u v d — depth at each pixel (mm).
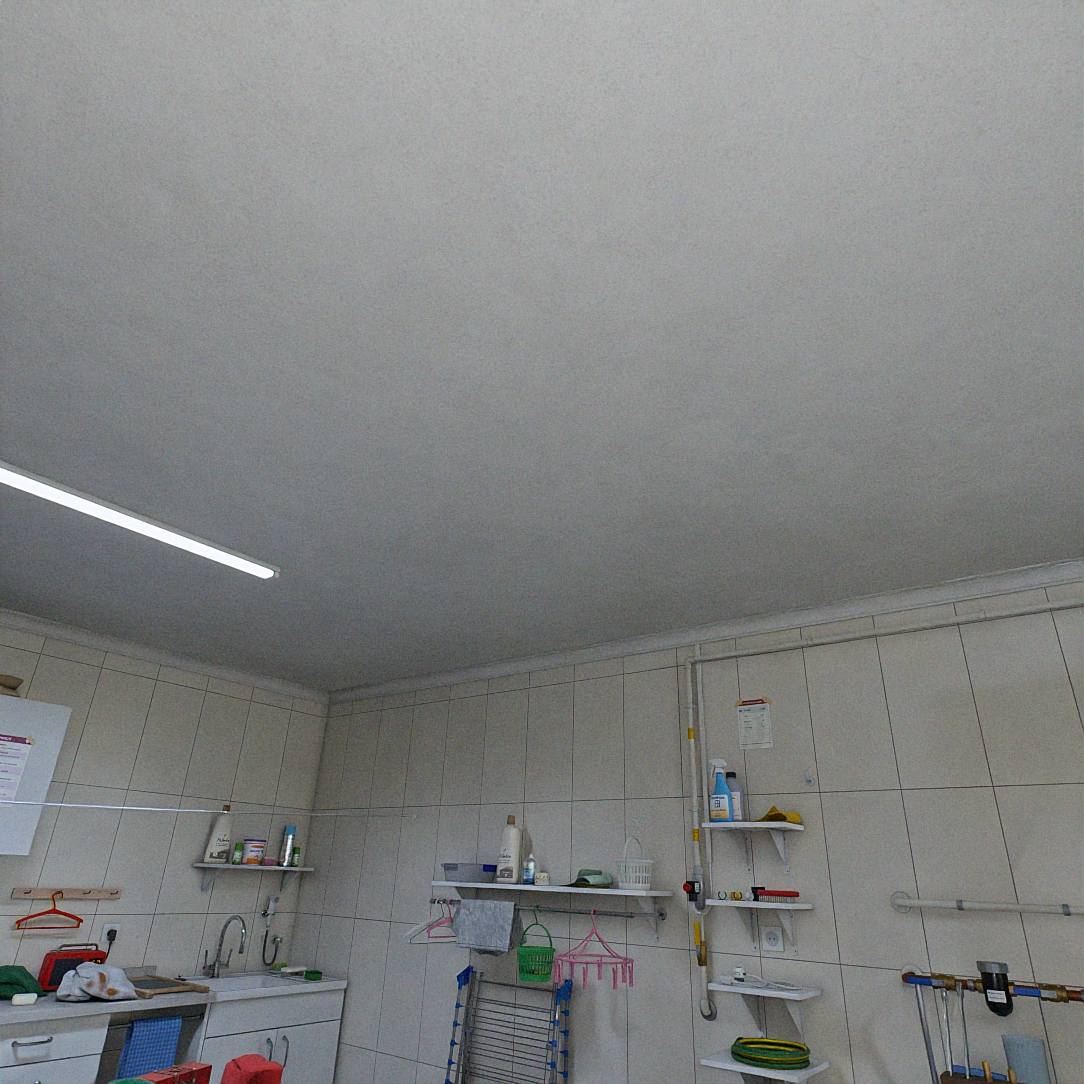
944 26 1030
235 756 4433
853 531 2485
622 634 3610
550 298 1540
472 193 1310
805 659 3139
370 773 4551
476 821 3911
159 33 1078
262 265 1485
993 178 1245
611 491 2292
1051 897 2370
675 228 1364
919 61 1075
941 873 2573
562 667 3928
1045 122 1152
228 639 3939
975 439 1958
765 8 1017
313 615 3515
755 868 2959
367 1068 3770
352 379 1818
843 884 2747
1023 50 1055
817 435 1968
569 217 1350
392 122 1192
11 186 1333
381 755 4548
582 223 1362
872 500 2284
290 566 2957
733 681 3304
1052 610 2653
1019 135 1173
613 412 1906
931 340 1615
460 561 2846
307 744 4851
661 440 2018
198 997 3379
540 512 2441
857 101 1132
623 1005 3086
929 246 1381
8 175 1311
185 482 2340
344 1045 3914
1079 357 1648
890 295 1498
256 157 1260
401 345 1695
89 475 2321
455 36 1066
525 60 1094
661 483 2235
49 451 2193
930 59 1072
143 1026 3206
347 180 1295
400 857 4150
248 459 2194
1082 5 1000
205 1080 2231
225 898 4191
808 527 2470
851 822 2805
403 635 3758
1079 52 1055
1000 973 2266
